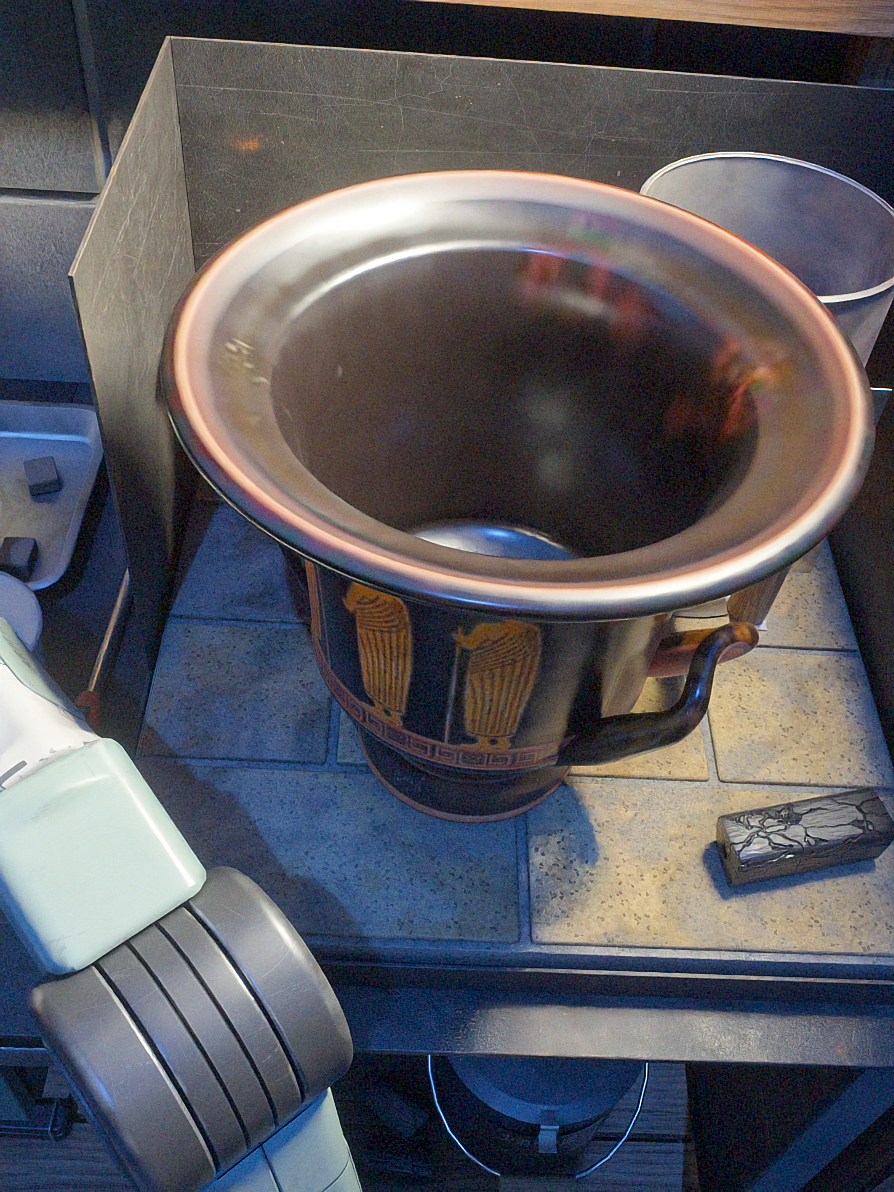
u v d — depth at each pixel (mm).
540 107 763
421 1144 1140
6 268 954
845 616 838
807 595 850
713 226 601
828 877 696
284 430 514
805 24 725
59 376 1037
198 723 740
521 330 637
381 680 576
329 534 434
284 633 794
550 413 668
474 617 504
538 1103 1010
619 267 608
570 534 716
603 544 698
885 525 800
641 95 756
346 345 598
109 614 852
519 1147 1073
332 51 737
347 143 783
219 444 466
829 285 764
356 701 611
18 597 788
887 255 706
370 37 810
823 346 545
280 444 495
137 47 817
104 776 462
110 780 461
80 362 1025
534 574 447
